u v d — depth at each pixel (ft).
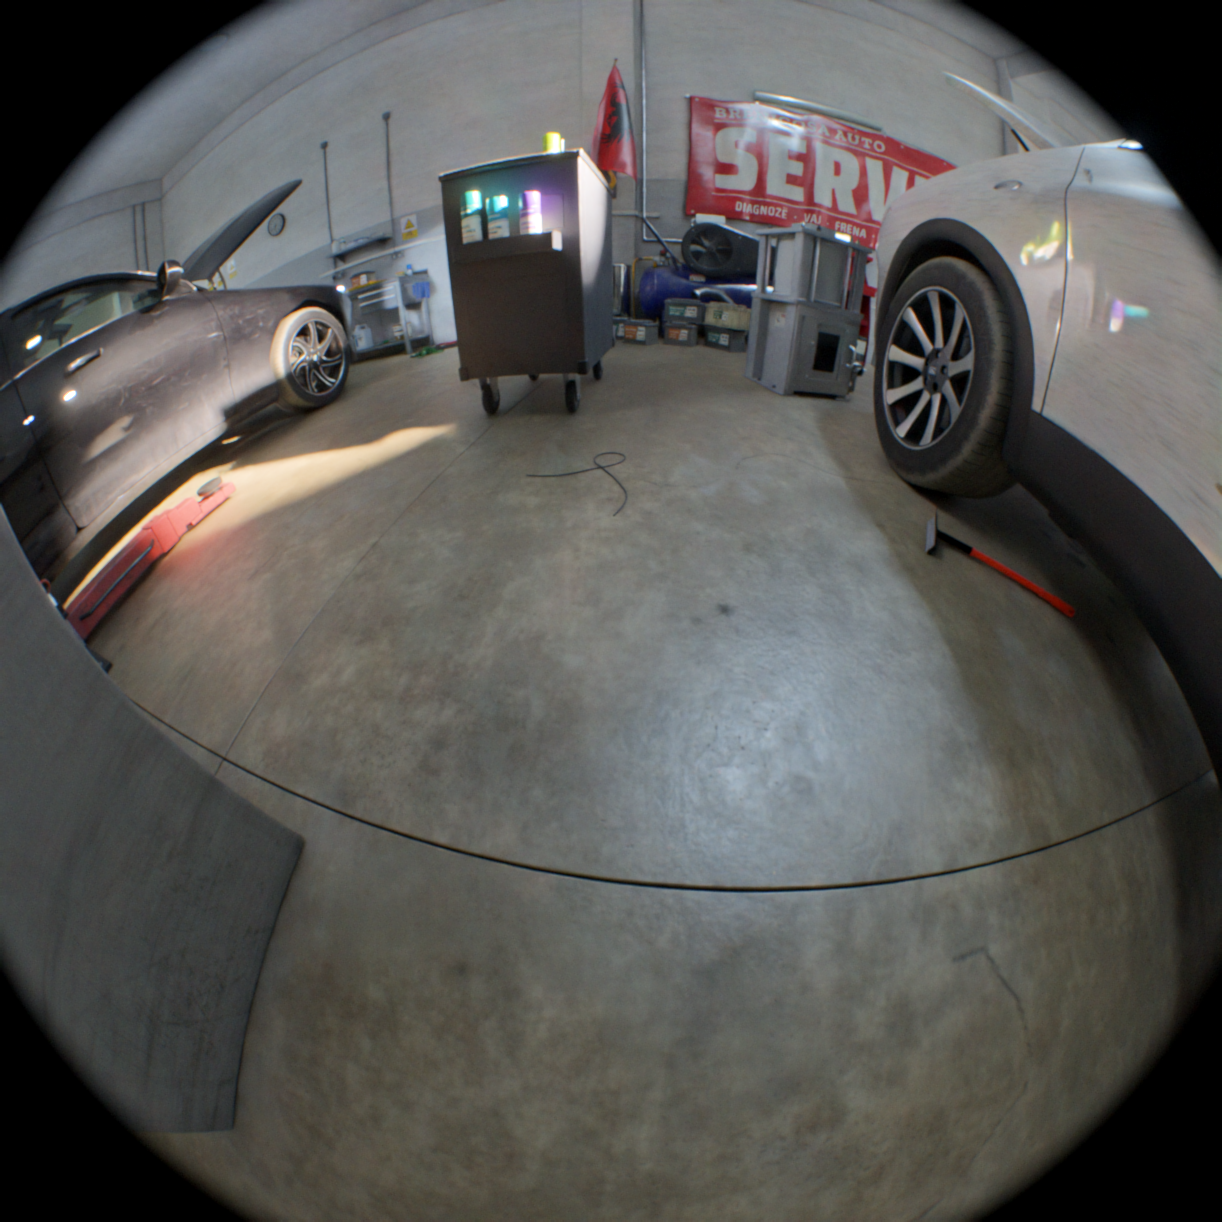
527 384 6.037
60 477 1.732
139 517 4.098
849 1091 0.602
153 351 2.595
